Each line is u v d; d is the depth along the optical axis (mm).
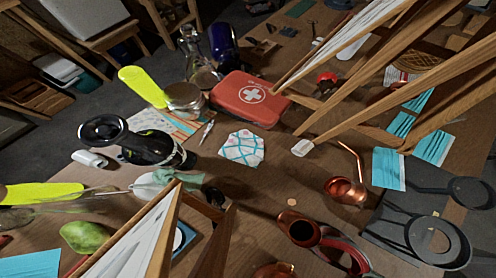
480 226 1268
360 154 551
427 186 512
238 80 547
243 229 463
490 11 851
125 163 524
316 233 380
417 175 524
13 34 1354
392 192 503
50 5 1035
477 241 1230
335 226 471
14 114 1427
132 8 1770
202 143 554
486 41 155
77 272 245
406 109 621
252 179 514
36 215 465
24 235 447
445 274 779
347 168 533
